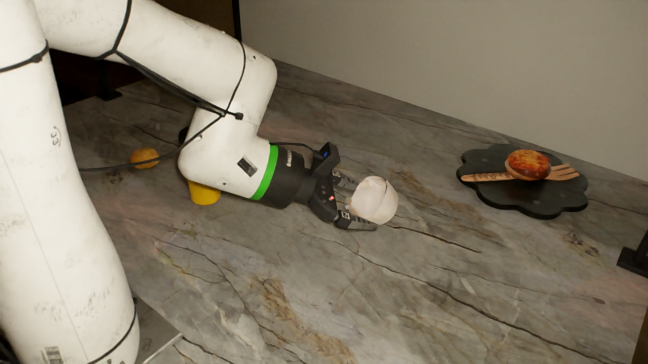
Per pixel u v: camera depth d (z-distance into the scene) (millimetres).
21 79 338
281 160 767
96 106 1476
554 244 987
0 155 350
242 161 734
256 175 746
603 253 967
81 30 514
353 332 792
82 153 1243
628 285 894
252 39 1885
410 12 1403
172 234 986
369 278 895
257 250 952
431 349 768
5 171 358
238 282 879
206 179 736
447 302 851
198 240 973
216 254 940
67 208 411
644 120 1137
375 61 1559
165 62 613
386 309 834
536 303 853
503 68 1300
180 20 618
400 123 1426
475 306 844
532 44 1224
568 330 805
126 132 1342
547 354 764
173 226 1007
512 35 1246
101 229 463
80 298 440
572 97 1219
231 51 672
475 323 813
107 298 468
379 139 1342
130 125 1377
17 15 325
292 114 1459
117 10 532
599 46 1129
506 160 1175
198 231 996
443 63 1408
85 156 1231
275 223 1024
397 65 1512
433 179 1179
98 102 1500
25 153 362
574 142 1266
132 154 1191
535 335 795
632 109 1143
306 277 894
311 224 1024
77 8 496
